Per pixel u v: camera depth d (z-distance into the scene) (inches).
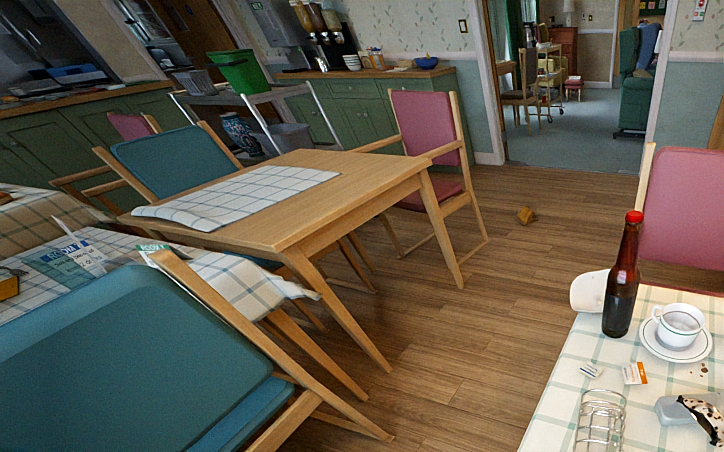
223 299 25.31
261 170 51.38
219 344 26.10
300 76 116.02
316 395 37.71
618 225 96.95
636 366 20.54
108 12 91.19
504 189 118.58
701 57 91.22
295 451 48.67
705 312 24.83
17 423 17.06
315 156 56.64
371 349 53.20
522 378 57.53
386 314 70.59
